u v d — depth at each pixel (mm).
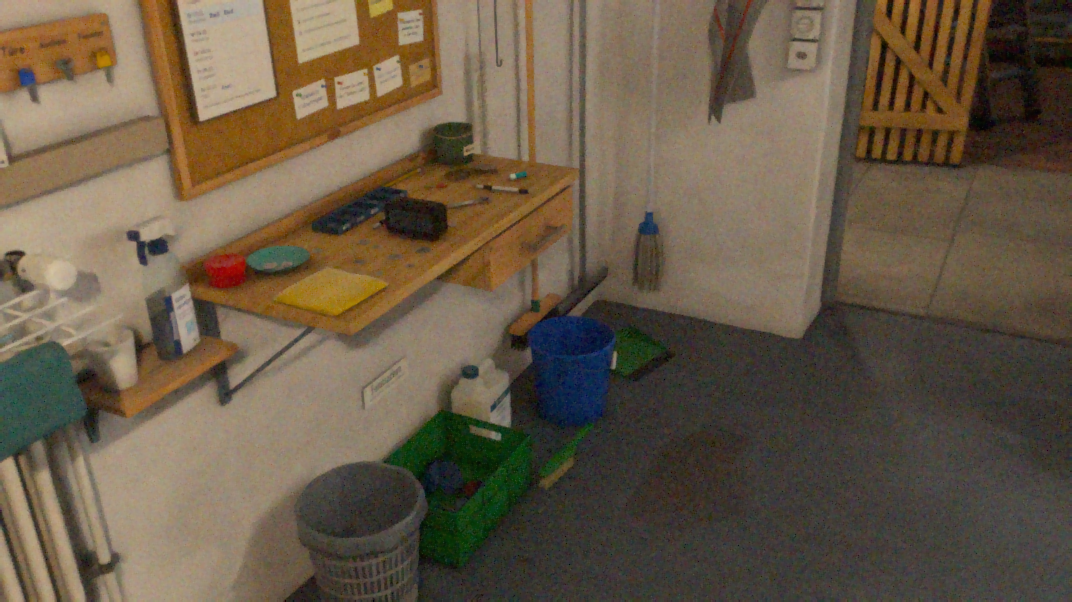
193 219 1875
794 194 3304
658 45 3316
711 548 2499
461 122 2542
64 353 1221
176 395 1924
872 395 3154
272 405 2188
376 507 2368
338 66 2152
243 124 1927
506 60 2845
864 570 2419
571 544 2522
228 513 2125
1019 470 2782
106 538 1833
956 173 5121
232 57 1854
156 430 1894
